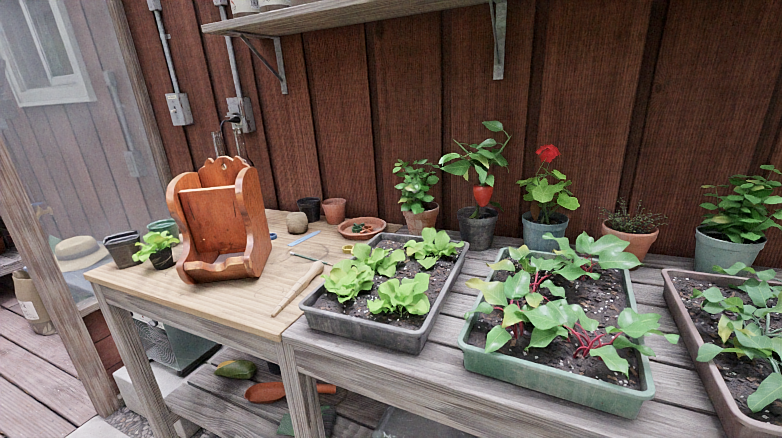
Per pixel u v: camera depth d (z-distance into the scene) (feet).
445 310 2.227
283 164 4.230
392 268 2.400
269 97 3.972
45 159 6.872
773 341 1.414
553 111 2.805
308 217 3.844
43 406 5.066
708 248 2.305
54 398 5.191
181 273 2.521
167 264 3.021
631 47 2.461
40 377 5.618
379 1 2.464
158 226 3.526
